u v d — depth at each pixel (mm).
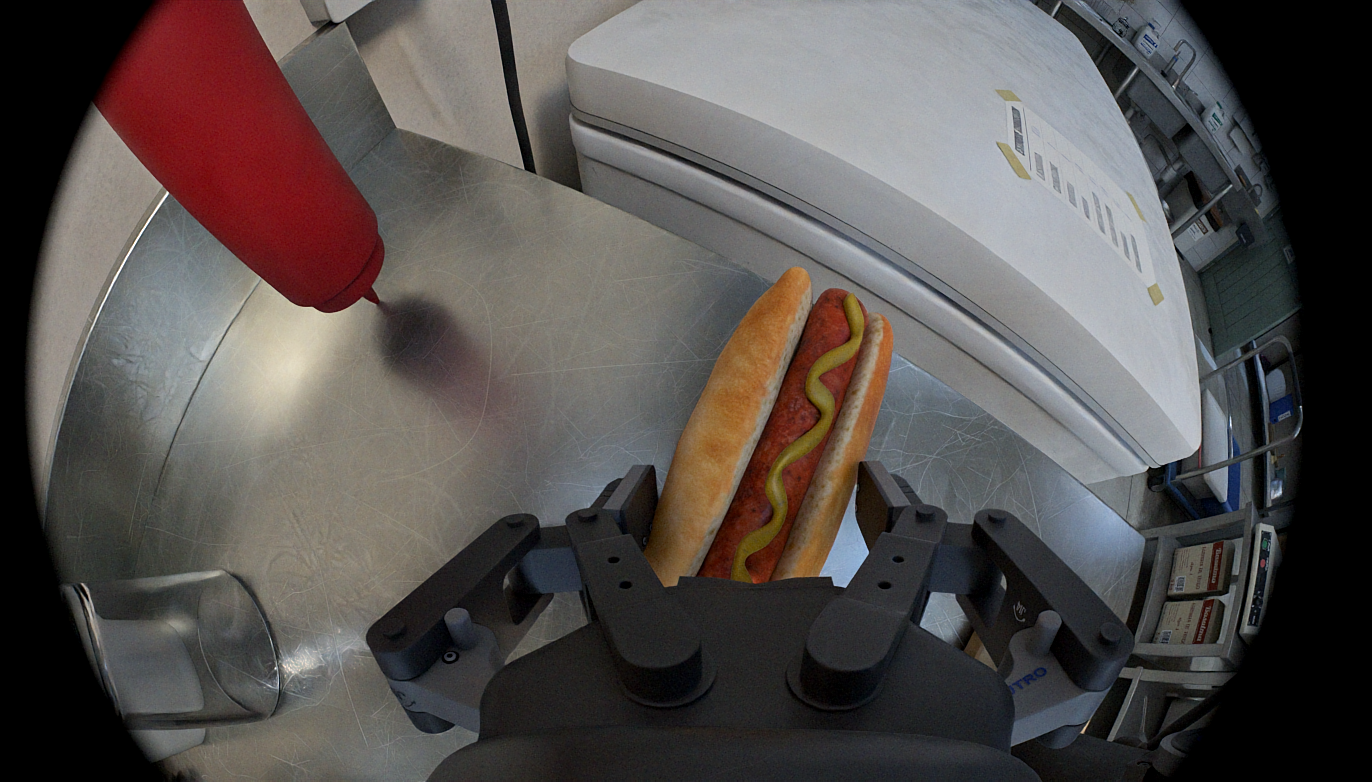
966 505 175
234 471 164
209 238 151
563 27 361
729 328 199
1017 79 314
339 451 173
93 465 95
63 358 72
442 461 175
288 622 143
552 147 486
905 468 181
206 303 167
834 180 248
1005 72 315
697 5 293
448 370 188
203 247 149
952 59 302
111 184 76
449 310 197
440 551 162
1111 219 248
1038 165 255
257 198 89
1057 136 281
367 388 183
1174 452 200
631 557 83
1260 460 1073
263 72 67
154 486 151
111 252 95
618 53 259
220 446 167
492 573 87
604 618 62
